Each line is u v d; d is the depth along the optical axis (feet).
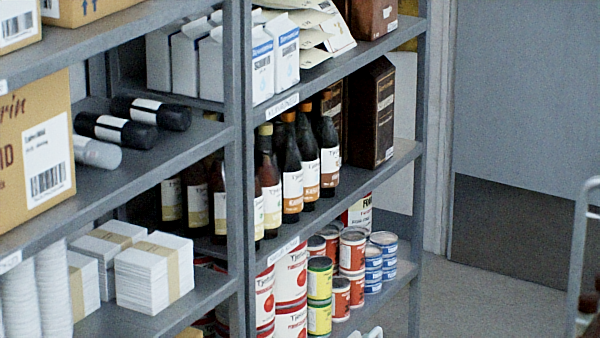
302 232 11.164
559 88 16.338
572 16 15.923
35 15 8.079
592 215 7.187
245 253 10.459
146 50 10.519
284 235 11.060
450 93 17.415
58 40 8.173
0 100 7.852
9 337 8.428
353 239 12.403
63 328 8.756
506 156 17.080
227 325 11.042
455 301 17.029
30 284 8.367
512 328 16.347
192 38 10.271
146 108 9.794
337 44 11.468
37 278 8.572
